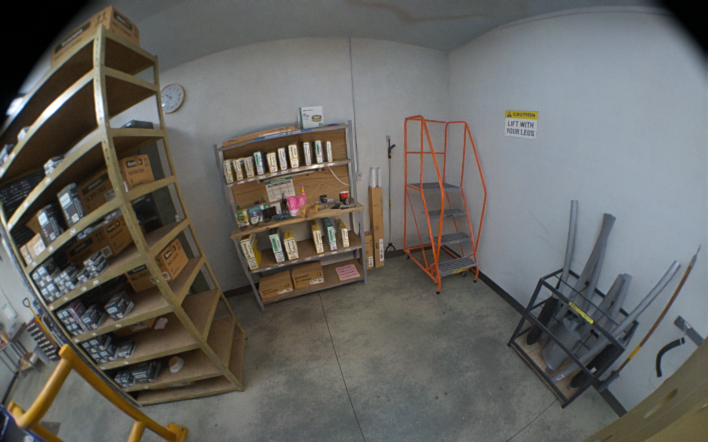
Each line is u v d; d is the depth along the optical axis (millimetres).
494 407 1262
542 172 1319
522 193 1586
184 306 1330
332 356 1714
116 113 486
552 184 1275
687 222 383
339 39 1236
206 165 1532
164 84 866
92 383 488
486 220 2126
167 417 1123
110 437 776
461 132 1986
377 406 1361
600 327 846
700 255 333
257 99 1376
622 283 797
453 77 1686
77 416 723
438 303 2171
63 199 306
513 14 641
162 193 1358
